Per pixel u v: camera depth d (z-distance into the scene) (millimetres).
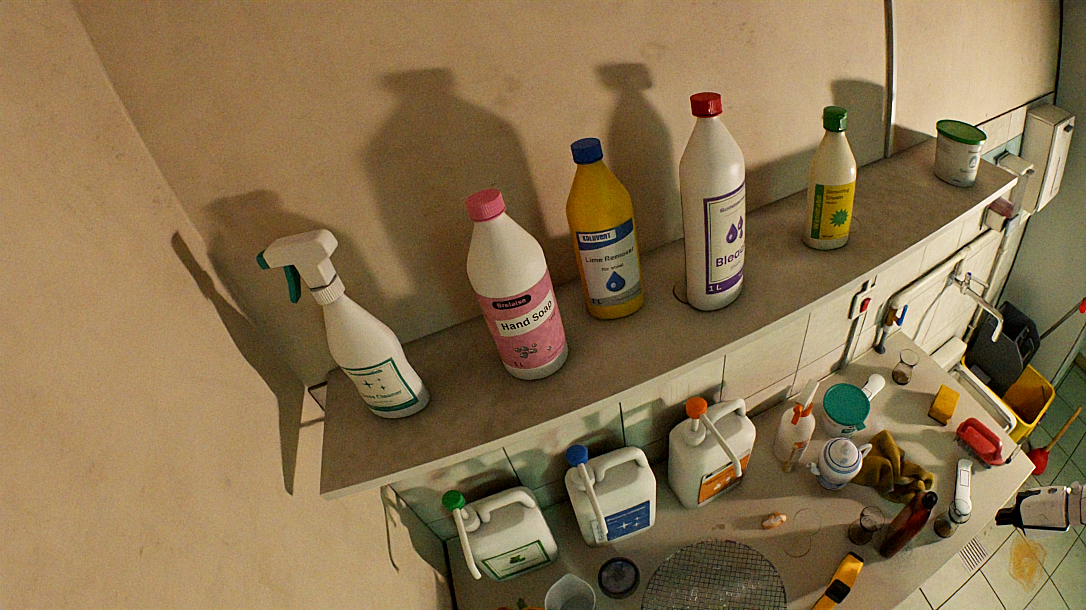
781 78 537
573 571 895
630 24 479
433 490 922
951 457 654
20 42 262
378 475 511
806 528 745
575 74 510
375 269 619
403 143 529
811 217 518
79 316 304
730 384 907
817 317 847
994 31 476
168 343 418
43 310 265
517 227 463
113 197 388
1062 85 527
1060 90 544
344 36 445
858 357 987
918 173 566
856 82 548
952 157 482
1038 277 887
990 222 779
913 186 548
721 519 855
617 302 564
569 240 643
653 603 739
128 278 384
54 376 259
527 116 533
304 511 547
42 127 293
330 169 531
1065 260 728
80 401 277
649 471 815
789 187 650
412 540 880
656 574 785
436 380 609
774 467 890
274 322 639
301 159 517
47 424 237
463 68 489
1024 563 679
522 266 456
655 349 521
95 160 368
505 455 889
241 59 436
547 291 489
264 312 626
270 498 488
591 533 864
